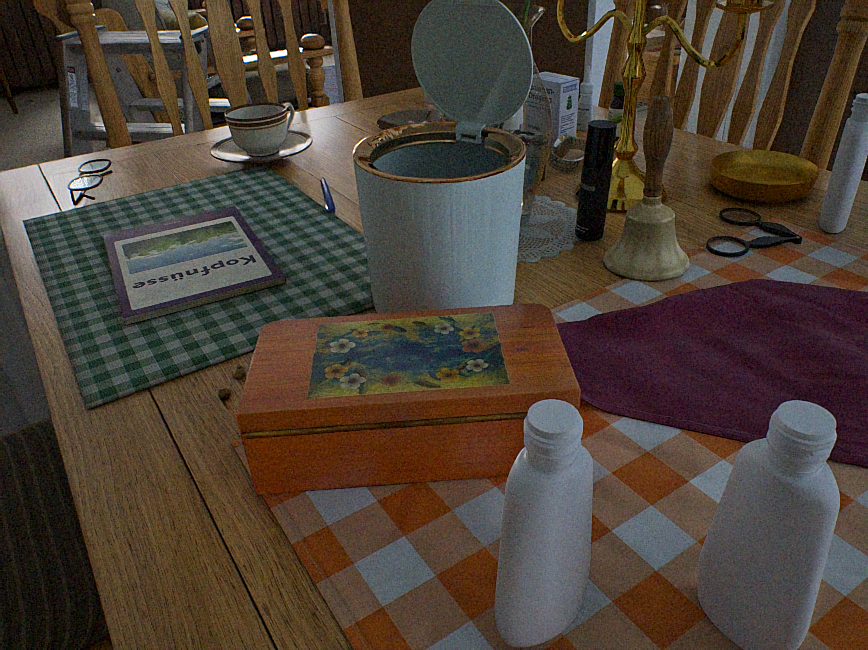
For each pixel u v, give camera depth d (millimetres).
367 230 552
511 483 287
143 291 647
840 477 424
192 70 1450
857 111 661
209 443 478
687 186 839
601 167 676
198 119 1923
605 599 359
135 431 492
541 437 274
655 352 541
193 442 480
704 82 1163
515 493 285
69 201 885
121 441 484
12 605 688
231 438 482
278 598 370
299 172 941
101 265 716
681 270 646
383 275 559
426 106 1201
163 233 759
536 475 283
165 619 362
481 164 610
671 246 644
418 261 530
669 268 641
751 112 1104
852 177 678
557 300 622
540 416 279
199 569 388
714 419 472
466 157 614
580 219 714
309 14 5518
